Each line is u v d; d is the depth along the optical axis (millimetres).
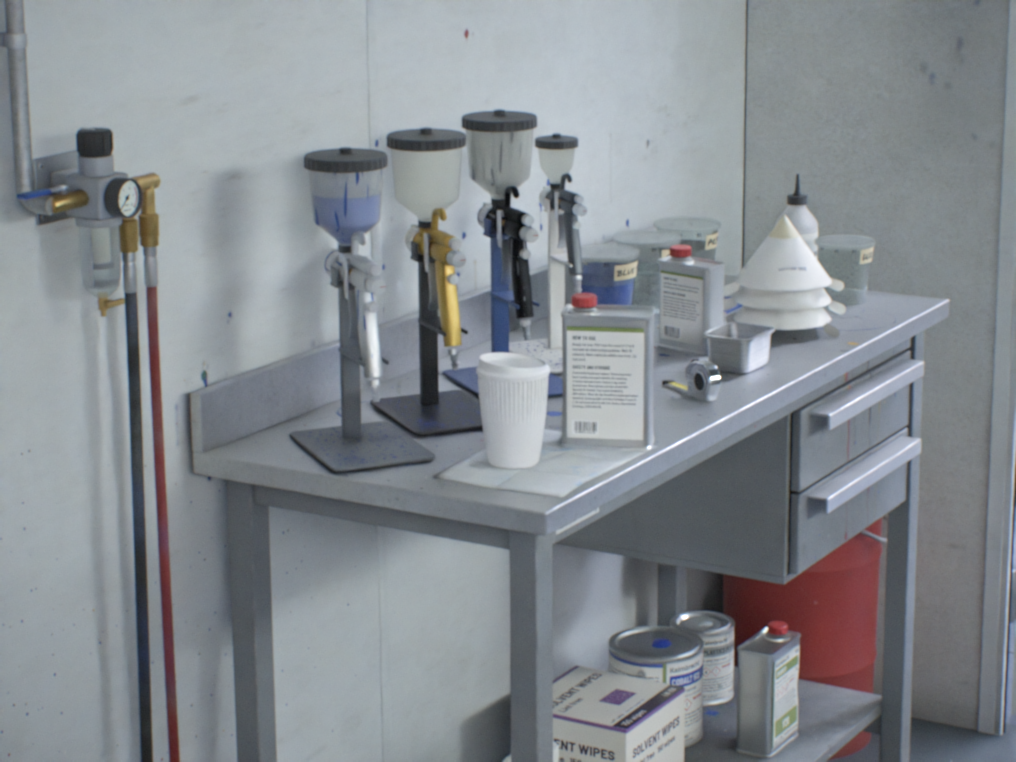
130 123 3018
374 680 3664
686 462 3323
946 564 4528
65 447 2987
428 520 3056
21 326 2892
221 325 3229
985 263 4361
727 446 3431
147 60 3032
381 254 3533
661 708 3837
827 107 4451
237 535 3211
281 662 3446
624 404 3154
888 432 3944
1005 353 4374
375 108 3471
